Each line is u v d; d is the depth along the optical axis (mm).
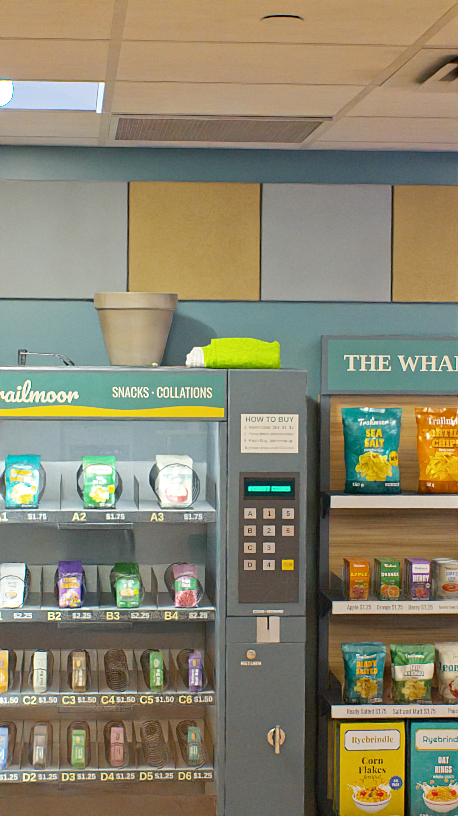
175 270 6209
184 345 6240
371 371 6204
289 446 5416
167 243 6205
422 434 6108
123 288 6198
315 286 6242
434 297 6270
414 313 6291
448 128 5675
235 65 4490
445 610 5943
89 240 6187
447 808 5960
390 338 6206
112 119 5431
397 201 6255
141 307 5909
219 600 5413
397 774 5951
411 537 6271
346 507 5976
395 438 6095
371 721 5967
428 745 5953
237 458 5407
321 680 6230
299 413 5416
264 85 4815
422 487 6108
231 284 6223
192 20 3899
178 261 6209
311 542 6283
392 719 6001
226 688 5419
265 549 5412
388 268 6257
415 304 6290
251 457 5410
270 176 6248
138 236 6198
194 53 4319
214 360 5422
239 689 5421
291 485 5416
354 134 5842
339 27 3968
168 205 6203
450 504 5999
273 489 5412
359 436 6078
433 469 6091
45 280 6180
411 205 6258
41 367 5448
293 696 5433
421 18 3857
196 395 5394
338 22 3910
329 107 5225
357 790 5937
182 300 6237
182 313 6237
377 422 6090
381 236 6253
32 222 6173
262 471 5413
